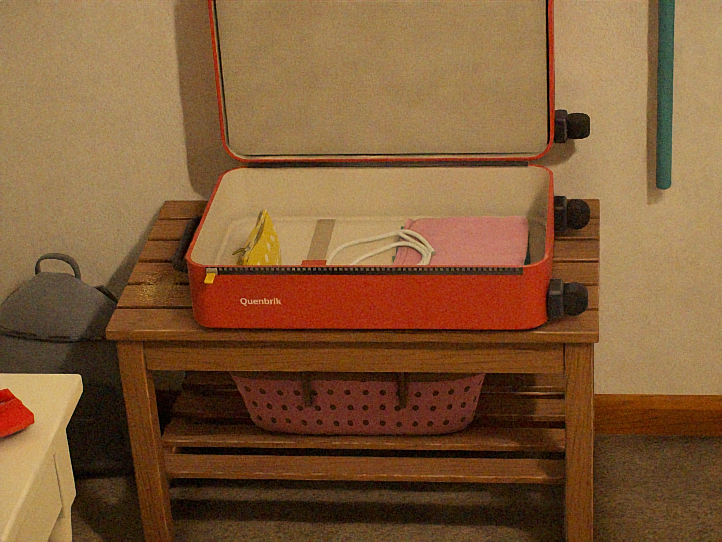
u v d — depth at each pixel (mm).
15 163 3111
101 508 3120
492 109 2848
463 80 2832
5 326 3110
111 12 2959
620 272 3080
